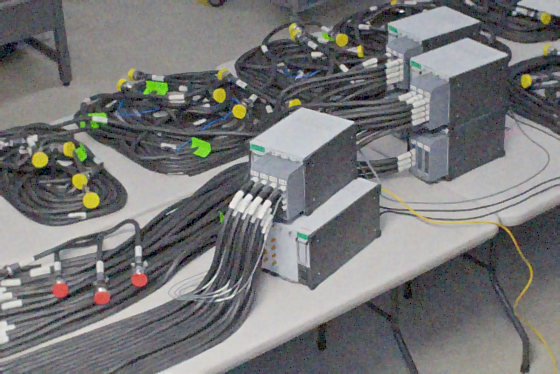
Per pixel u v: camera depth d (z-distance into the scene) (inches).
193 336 121.39
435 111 142.38
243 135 156.05
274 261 130.36
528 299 175.74
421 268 133.08
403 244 136.14
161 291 129.70
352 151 132.99
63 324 123.61
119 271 131.44
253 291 124.29
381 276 130.67
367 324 171.99
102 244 132.55
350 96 150.72
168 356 118.60
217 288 125.73
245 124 164.20
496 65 145.54
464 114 145.34
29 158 147.96
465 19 157.12
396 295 147.99
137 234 133.98
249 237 124.00
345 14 277.30
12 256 136.91
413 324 171.55
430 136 145.24
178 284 130.76
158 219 138.37
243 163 152.99
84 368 117.30
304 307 126.14
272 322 124.02
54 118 235.05
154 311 125.73
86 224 142.57
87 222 142.97
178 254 131.83
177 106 161.05
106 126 160.82
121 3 289.47
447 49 148.62
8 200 147.03
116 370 116.91
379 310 152.19
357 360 164.79
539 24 187.47
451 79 141.22
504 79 147.50
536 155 153.40
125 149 155.66
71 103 240.79
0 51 266.33
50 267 133.48
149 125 160.37
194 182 150.55
